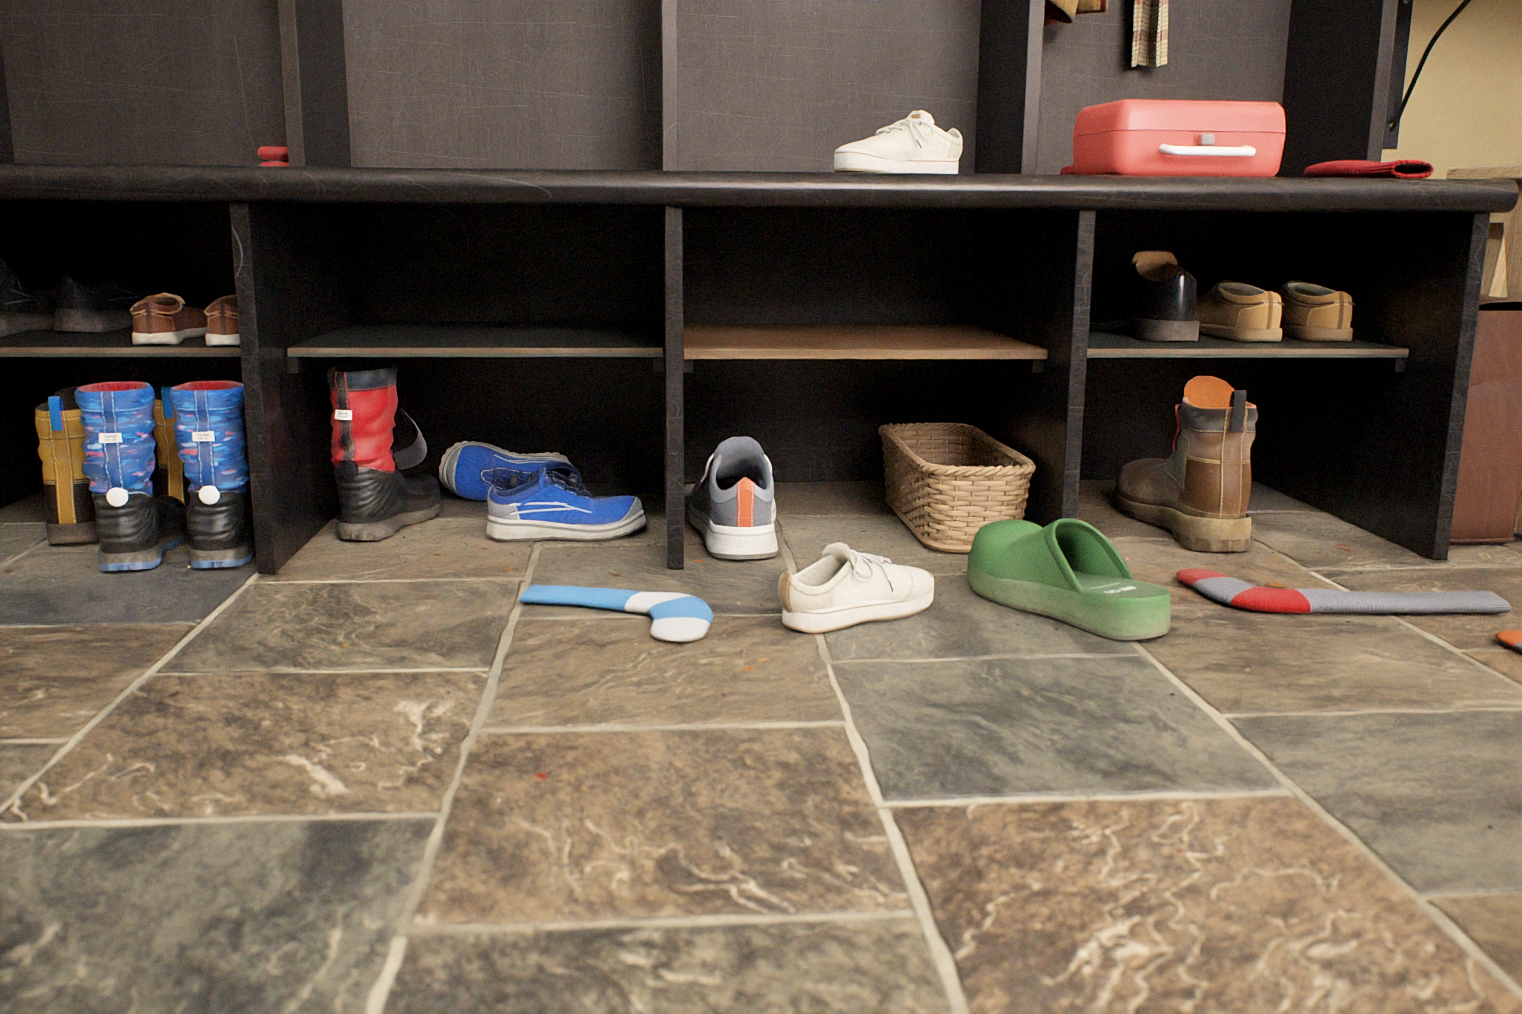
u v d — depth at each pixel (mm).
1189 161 1550
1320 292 1846
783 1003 711
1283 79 2017
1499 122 2065
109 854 871
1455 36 2031
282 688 1171
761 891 829
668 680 1201
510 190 1439
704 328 1894
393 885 833
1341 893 832
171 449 1742
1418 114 2052
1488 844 900
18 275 1756
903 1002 714
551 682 1196
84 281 1814
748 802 957
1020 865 863
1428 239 1645
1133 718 1118
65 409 1696
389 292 1983
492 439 2042
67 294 1727
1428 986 732
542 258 1989
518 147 1952
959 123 1994
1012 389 1806
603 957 753
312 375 1710
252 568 1562
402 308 1989
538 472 1915
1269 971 746
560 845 888
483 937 774
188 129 1912
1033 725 1101
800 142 1982
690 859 869
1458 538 1710
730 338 1746
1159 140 1538
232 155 1924
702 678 1207
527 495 1690
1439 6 2019
